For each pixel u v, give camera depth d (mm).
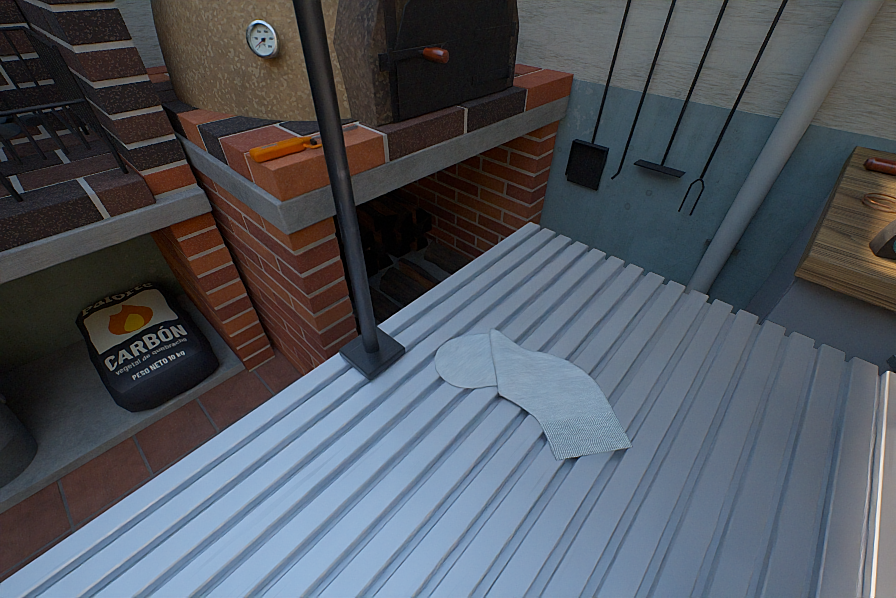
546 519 348
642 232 1430
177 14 871
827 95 944
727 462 388
